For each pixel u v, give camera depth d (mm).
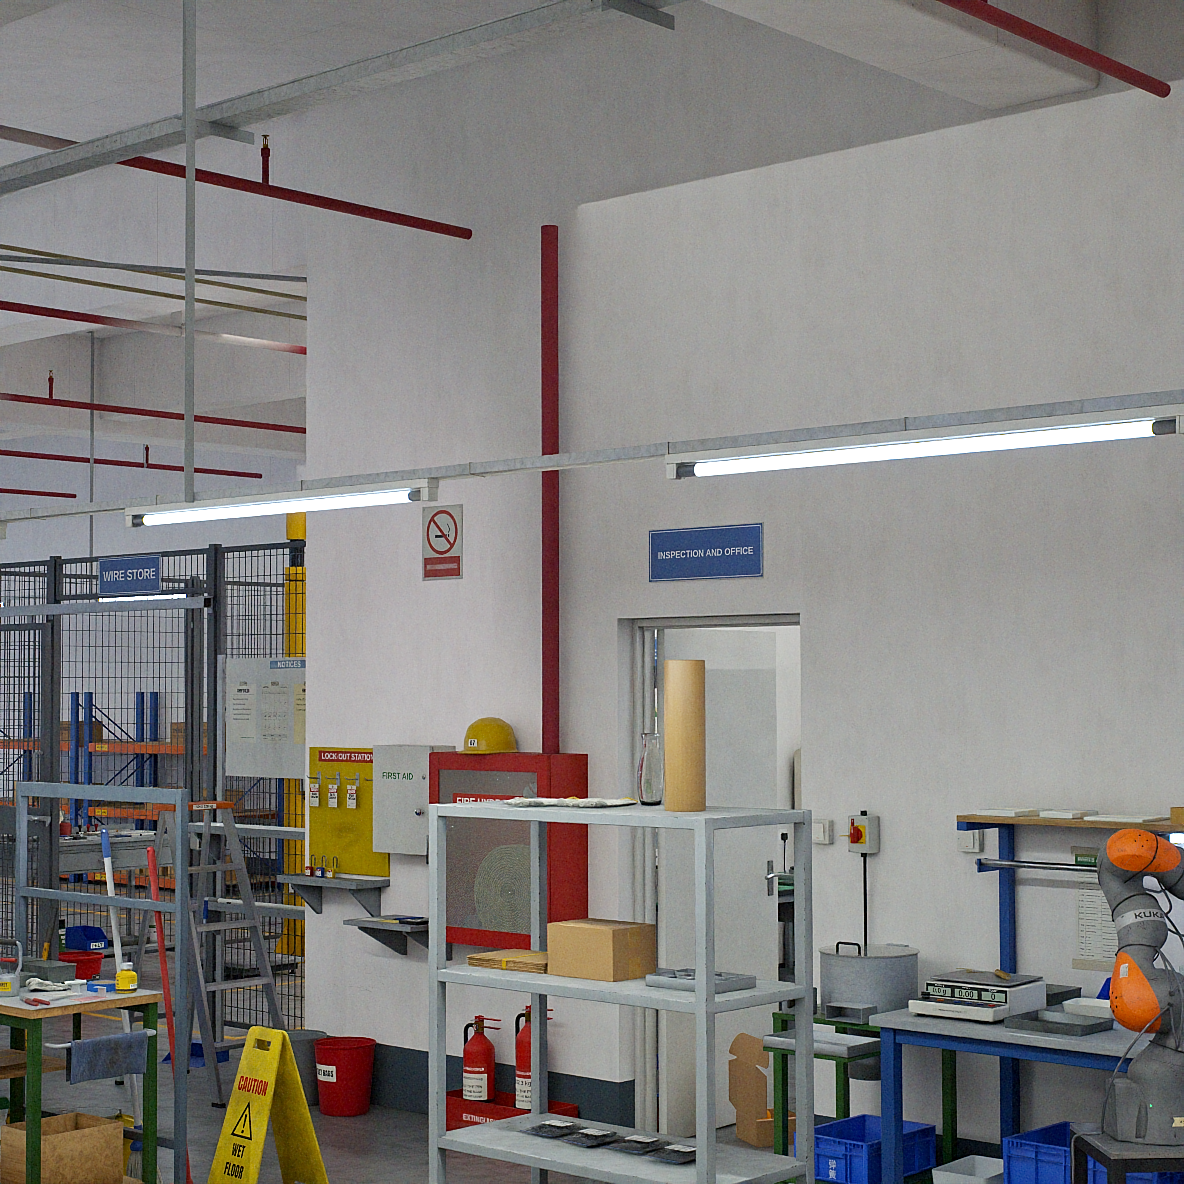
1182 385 6857
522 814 5726
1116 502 7002
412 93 9355
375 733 9389
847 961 7105
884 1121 6604
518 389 8862
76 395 16352
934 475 7479
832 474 7774
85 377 16419
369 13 8587
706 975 5285
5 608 12189
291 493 5535
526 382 8832
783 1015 7192
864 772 7639
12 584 22436
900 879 7522
